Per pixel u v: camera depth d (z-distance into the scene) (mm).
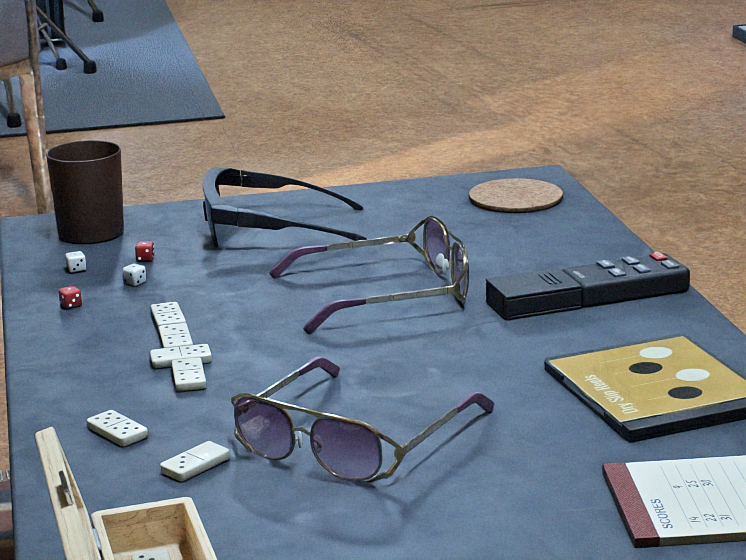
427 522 1153
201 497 1196
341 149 3555
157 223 1740
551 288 1482
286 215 1751
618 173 3350
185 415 1319
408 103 3871
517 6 4776
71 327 1491
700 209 3137
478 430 1280
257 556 1118
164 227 1728
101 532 1079
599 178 3324
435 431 1281
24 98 3145
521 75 4072
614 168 3380
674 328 1448
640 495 1164
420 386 1356
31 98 3131
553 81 4012
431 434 1276
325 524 1155
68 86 4080
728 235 3004
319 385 1363
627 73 4060
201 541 1064
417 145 3566
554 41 4380
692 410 1277
